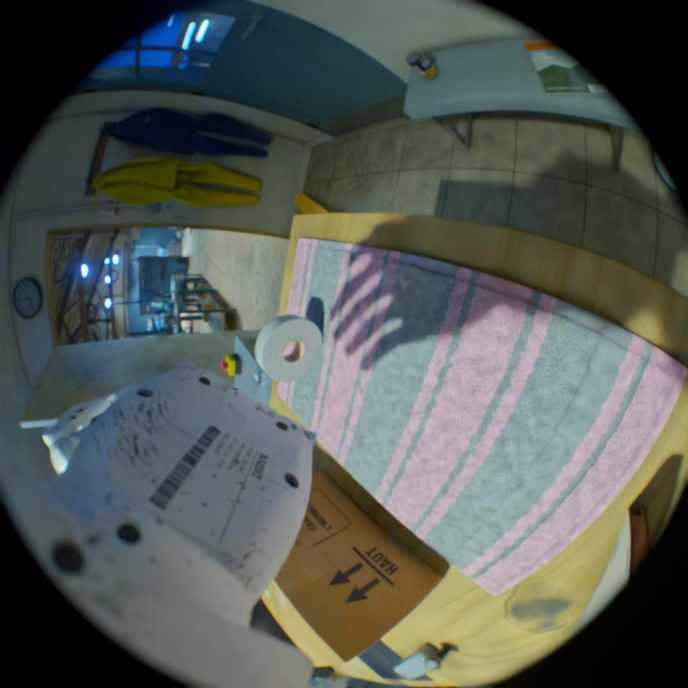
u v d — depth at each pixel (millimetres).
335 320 275
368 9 291
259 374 861
